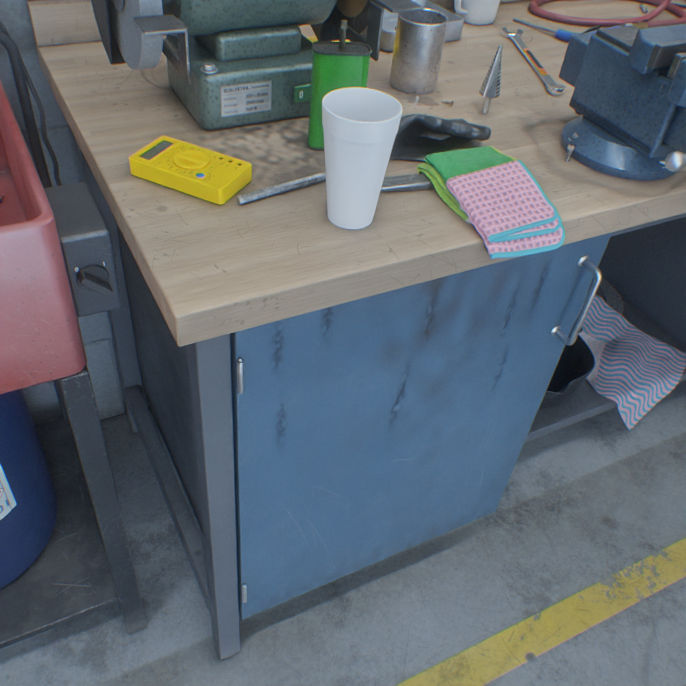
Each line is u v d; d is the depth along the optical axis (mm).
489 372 1062
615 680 1349
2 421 1086
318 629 1377
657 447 1789
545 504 1634
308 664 1326
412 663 1343
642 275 1876
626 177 916
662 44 813
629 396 1673
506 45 1240
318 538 1159
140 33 795
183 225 763
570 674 1351
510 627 1410
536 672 1349
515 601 1452
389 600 1432
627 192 892
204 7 832
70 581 1284
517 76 1141
